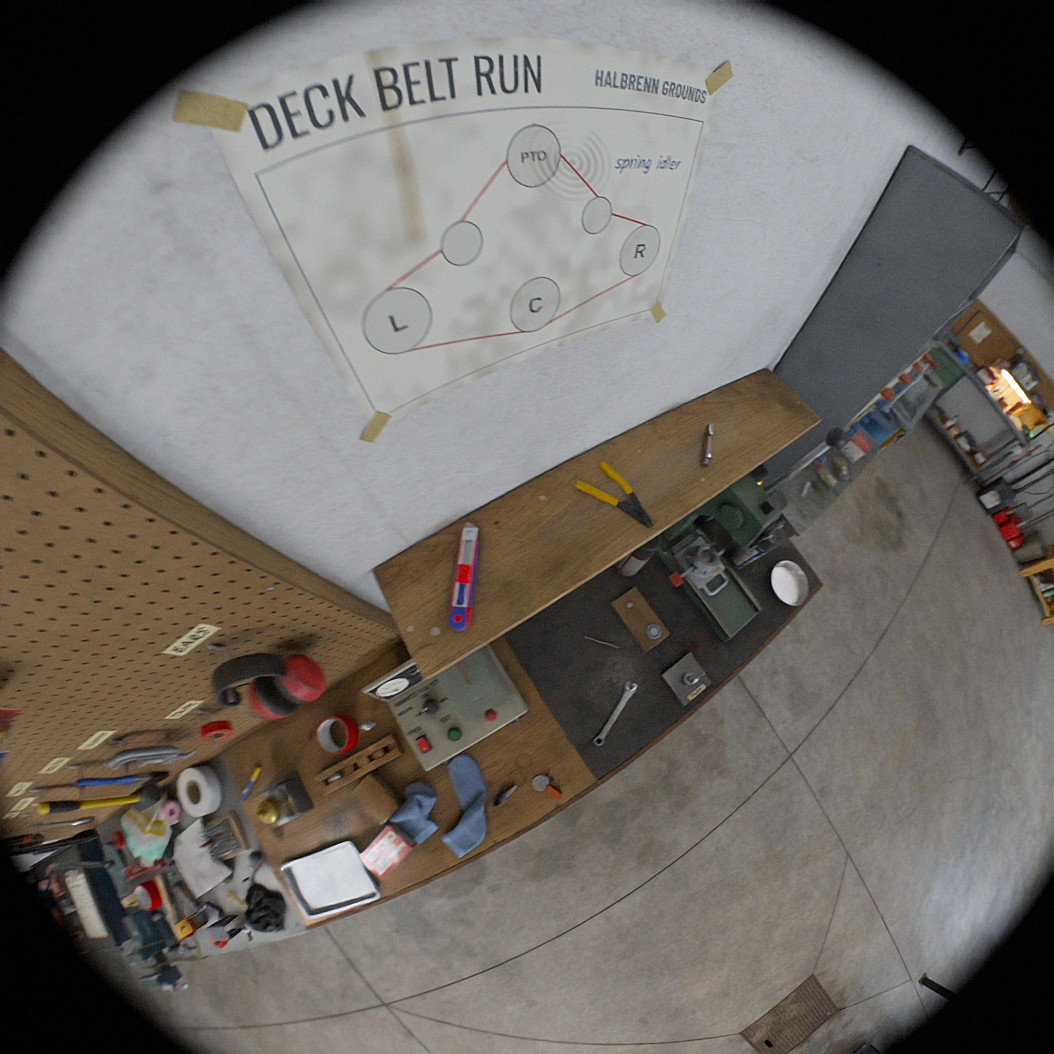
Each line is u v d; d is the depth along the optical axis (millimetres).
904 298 408
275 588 359
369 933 1184
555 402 472
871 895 1140
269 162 98
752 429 683
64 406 108
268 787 732
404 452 390
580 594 958
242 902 587
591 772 790
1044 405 1296
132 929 381
